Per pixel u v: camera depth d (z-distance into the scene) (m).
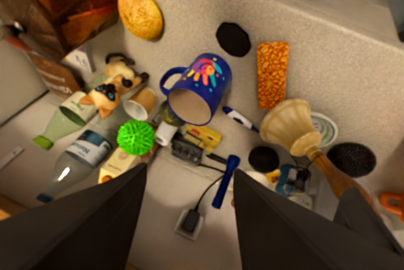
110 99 0.353
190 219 0.522
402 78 0.243
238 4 0.254
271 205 0.062
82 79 0.563
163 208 0.590
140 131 0.432
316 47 0.255
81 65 0.479
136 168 0.086
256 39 0.279
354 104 0.294
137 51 0.390
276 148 0.448
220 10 0.268
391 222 0.475
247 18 0.262
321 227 0.050
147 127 0.448
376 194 0.430
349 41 0.236
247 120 0.407
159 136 0.478
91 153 0.508
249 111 0.393
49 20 0.234
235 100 0.385
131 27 0.307
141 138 0.432
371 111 0.291
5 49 0.555
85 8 0.270
